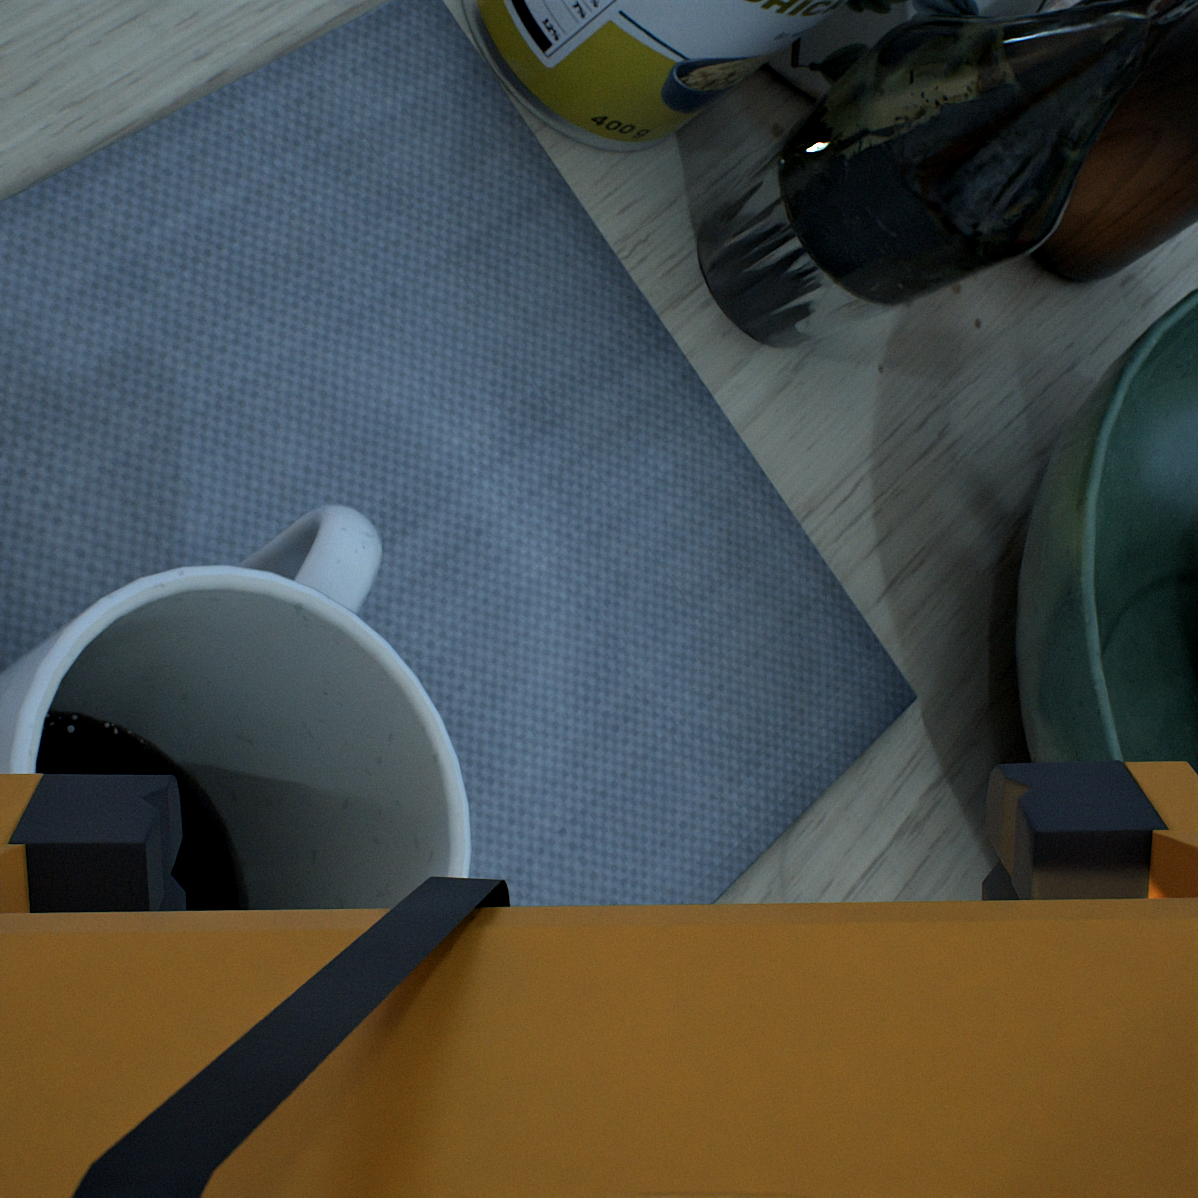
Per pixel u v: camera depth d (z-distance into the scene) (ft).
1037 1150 0.365
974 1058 0.392
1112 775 0.602
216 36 1.867
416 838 1.392
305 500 1.760
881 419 2.166
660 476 1.966
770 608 1.992
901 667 2.086
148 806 0.582
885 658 2.050
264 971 0.422
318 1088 0.383
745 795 1.916
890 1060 0.392
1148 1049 0.395
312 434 1.782
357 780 1.435
